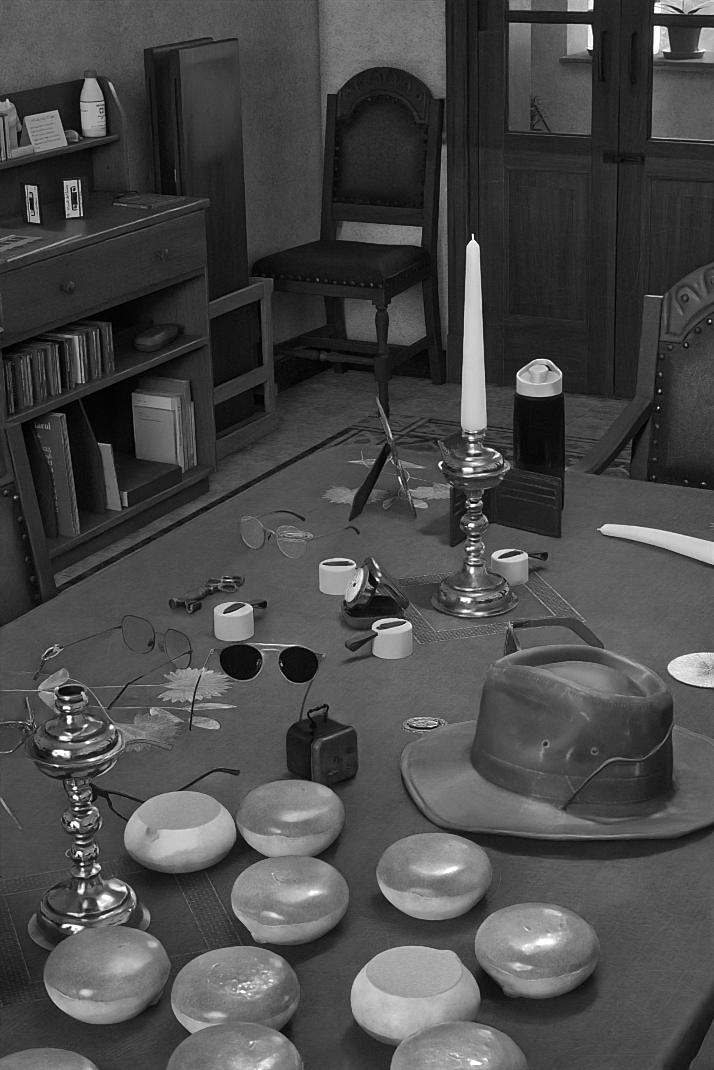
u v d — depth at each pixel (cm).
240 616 250.6
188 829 193.5
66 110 518.0
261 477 556.8
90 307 482.6
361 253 607.5
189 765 218.6
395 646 244.4
